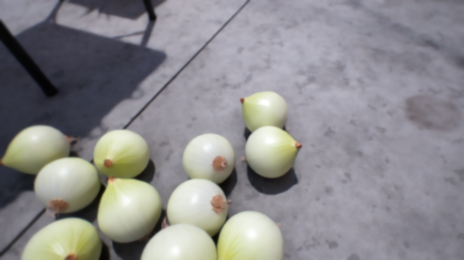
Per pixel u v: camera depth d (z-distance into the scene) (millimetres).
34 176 438
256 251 270
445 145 436
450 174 400
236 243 277
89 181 362
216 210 315
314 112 501
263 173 374
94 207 396
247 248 272
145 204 321
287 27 716
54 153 402
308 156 436
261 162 362
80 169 359
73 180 346
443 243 337
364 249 337
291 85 556
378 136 455
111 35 737
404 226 353
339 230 354
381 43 642
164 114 519
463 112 481
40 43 728
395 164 417
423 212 364
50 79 615
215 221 315
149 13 765
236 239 279
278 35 691
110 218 306
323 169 418
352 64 593
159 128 495
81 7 870
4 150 479
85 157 459
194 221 304
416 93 521
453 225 351
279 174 374
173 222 313
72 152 468
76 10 856
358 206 375
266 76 581
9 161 384
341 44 648
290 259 334
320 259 332
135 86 582
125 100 553
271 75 582
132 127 500
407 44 633
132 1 880
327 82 557
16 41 482
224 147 371
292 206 380
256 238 275
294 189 398
